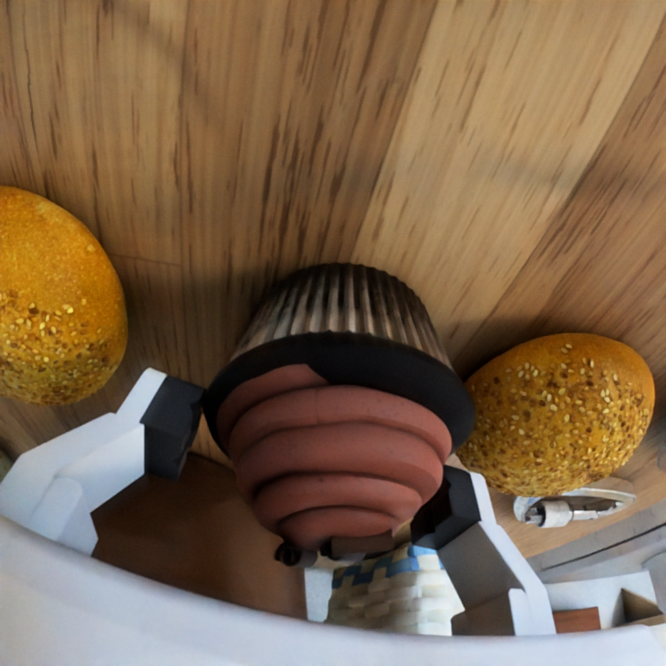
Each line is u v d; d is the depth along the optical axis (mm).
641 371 76
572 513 186
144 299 102
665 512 269
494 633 59
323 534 65
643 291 75
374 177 68
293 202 75
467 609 71
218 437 85
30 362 77
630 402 75
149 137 64
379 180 69
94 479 61
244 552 161
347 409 60
